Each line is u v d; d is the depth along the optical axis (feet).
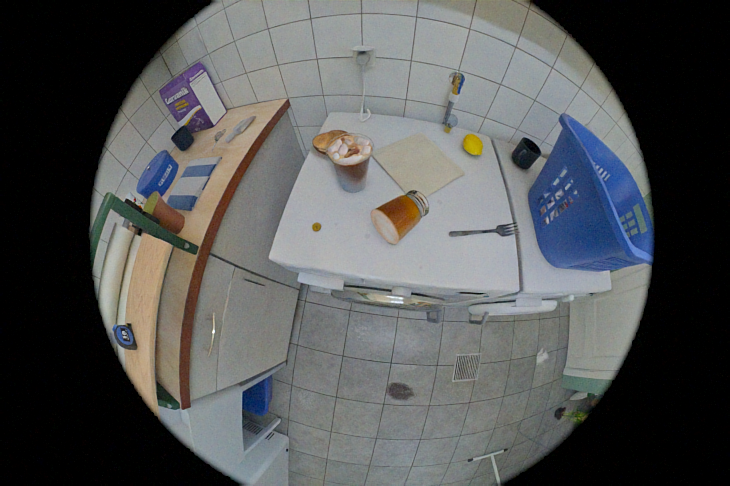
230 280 1.602
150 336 0.438
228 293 1.570
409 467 2.121
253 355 1.944
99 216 0.290
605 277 1.145
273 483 1.116
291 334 3.492
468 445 2.278
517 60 0.984
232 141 1.608
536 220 1.349
